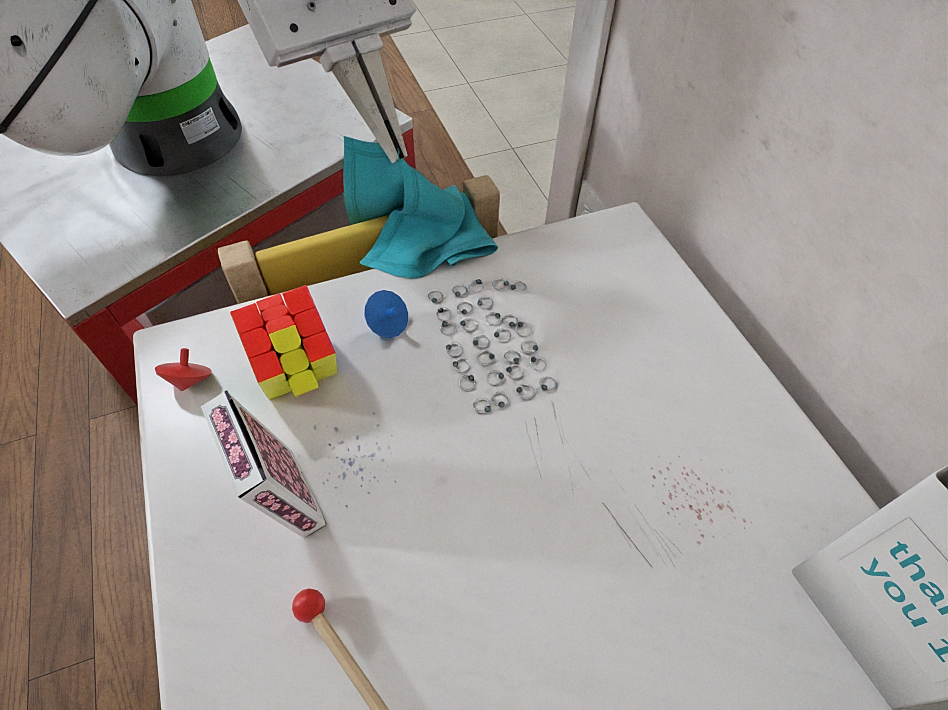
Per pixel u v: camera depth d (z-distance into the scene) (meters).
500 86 1.626
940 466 0.407
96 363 1.082
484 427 0.454
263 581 0.386
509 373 0.480
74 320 0.598
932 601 0.296
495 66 1.685
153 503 0.415
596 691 0.353
